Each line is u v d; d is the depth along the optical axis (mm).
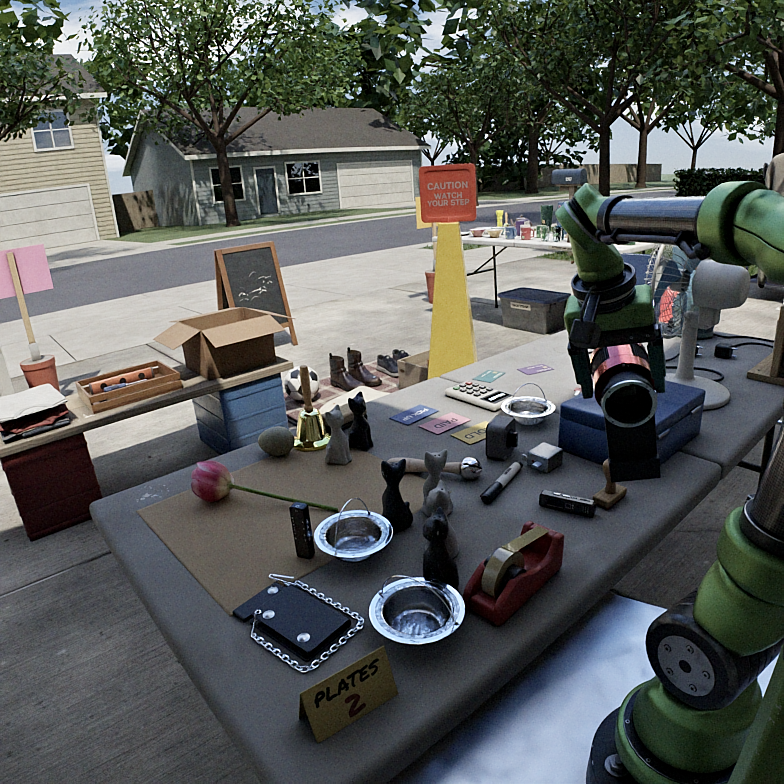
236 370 2662
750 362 1447
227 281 4256
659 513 847
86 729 1340
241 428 2687
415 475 1018
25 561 2043
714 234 376
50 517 2197
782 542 346
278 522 903
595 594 721
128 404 2363
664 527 833
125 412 2292
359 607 709
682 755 430
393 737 529
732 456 1000
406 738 529
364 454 1109
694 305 1298
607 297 580
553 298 4372
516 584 661
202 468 955
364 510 921
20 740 1298
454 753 585
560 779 543
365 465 1066
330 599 720
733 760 426
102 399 2289
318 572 780
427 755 586
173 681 1494
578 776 544
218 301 4434
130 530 903
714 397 1199
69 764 1240
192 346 2639
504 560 669
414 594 725
